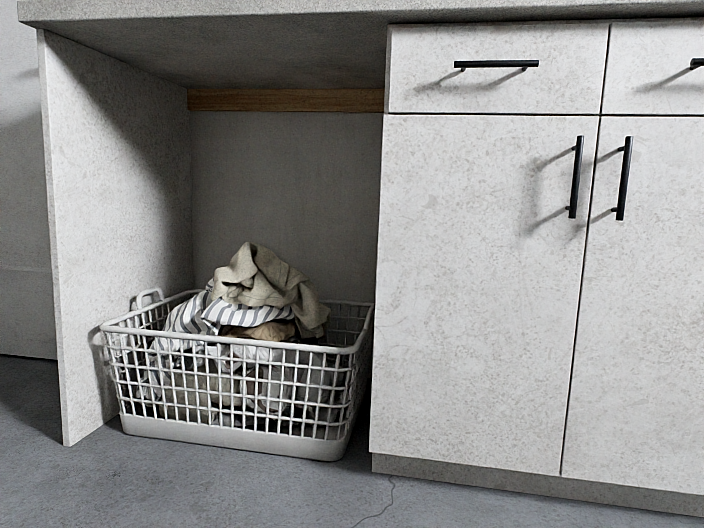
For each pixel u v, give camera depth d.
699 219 0.737
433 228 0.811
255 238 1.456
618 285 0.772
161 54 1.035
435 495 0.900
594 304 0.783
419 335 0.843
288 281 1.108
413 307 0.837
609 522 0.842
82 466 0.951
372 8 0.745
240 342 0.957
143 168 1.210
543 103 0.752
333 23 0.804
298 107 1.339
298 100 1.336
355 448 1.055
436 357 0.843
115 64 1.084
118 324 1.151
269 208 1.434
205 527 0.794
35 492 0.867
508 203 0.783
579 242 0.773
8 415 1.146
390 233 0.825
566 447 0.826
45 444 1.026
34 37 1.341
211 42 0.935
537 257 0.788
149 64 1.125
